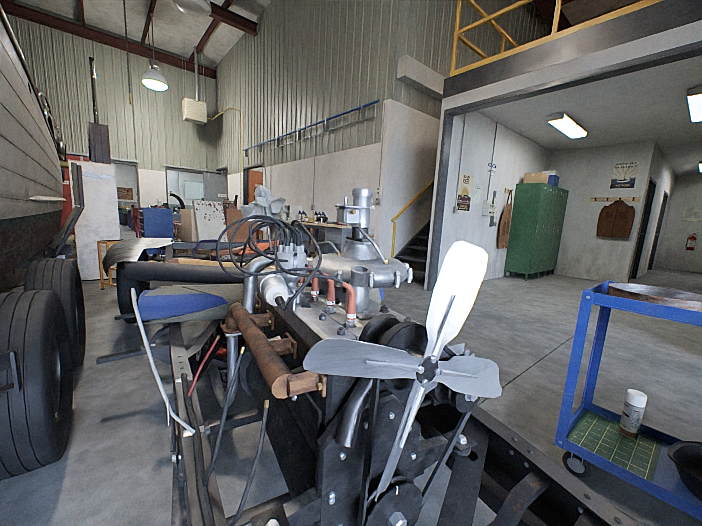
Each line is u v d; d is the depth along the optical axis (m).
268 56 8.001
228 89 10.425
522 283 5.427
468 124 4.418
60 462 1.198
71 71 9.008
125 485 1.114
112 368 1.902
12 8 8.019
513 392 1.872
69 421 1.302
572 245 6.436
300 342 0.720
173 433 0.882
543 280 5.845
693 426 1.634
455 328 0.527
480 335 2.797
